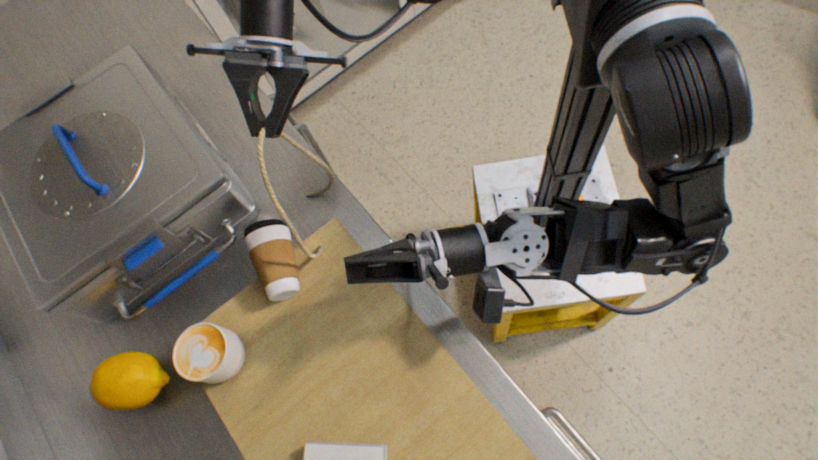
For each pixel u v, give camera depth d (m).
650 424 1.414
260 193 0.798
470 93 1.868
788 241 1.534
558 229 0.591
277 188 0.797
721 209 0.543
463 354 0.671
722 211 0.546
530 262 0.560
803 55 1.740
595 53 0.520
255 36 0.533
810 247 1.519
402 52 1.975
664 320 1.504
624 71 0.435
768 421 1.378
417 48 1.972
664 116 0.416
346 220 0.761
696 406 1.414
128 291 0.717
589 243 0.571
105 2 0.995
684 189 0.500
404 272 0.560
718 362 1.445
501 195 1.195
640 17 0.441
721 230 0.548
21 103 0.933
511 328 1.423
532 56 1.887
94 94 0.743
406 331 0.691
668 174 0.486
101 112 0.726
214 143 0.843
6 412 0.677
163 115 0.711
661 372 1.456
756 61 1.756
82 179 0.649
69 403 0.721
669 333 1.489
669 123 0.417
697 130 0.421
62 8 1.006
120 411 0.707
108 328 0.753
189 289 0.757
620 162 1.695
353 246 0.744
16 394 0.715
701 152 0.450
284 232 0.718
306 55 0.555
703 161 0.475
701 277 0.596
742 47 1.782
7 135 0.738
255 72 0.557
